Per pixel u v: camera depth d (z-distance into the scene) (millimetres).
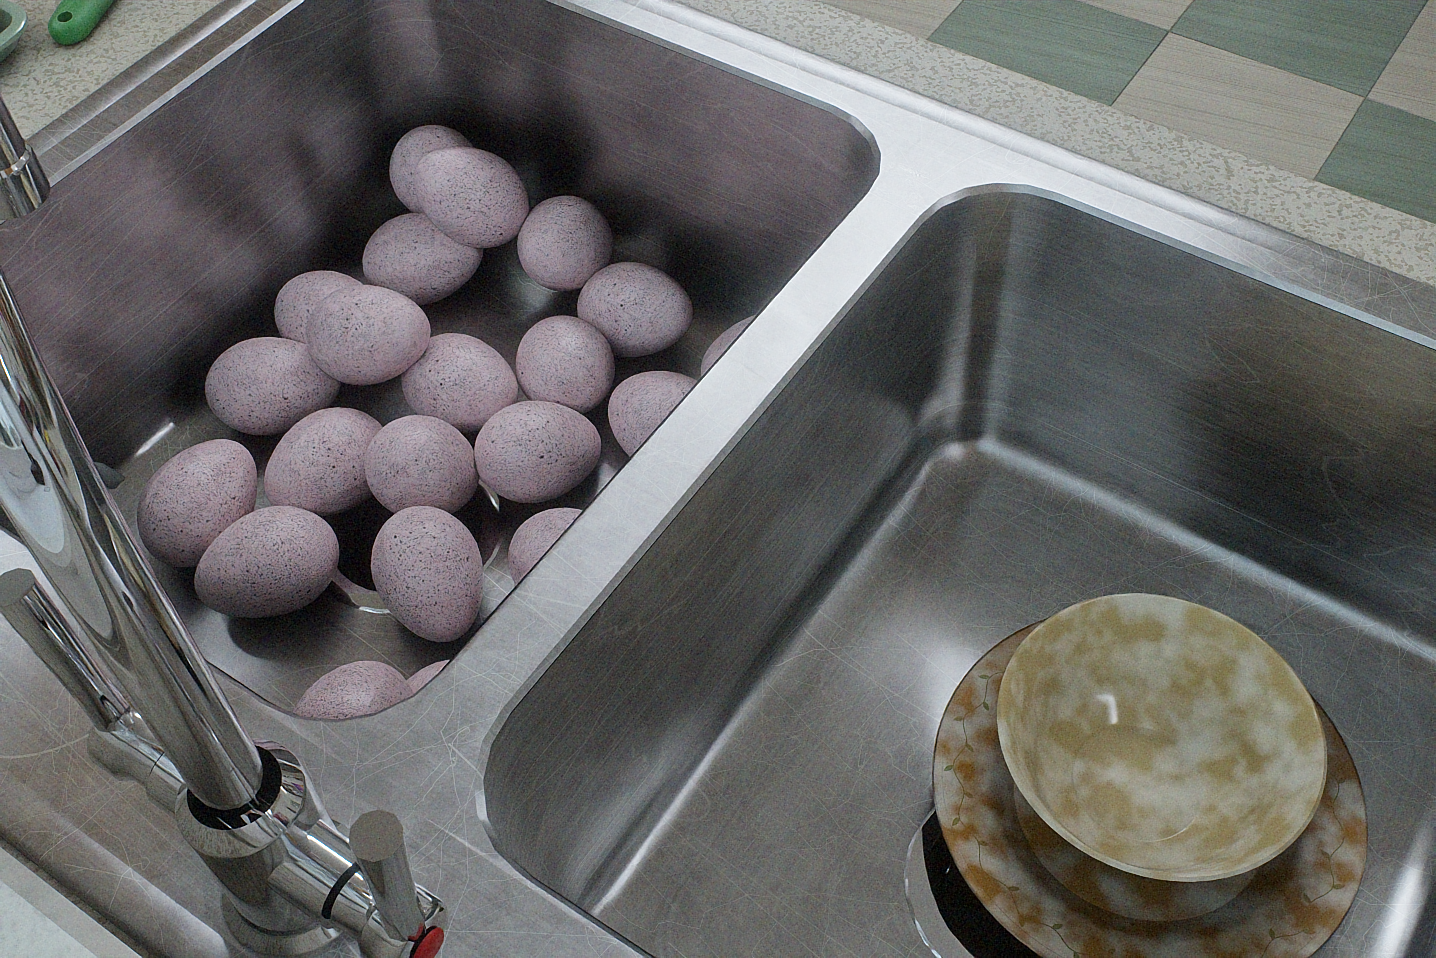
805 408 718
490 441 850
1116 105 2217
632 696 680
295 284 928
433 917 476
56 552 360
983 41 2320
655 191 929
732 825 758
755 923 728
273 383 887
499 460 847
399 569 800
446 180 907
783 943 721
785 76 822
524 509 887
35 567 636
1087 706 776
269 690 815
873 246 738
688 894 737
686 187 911
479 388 879
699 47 840
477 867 547
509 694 591
